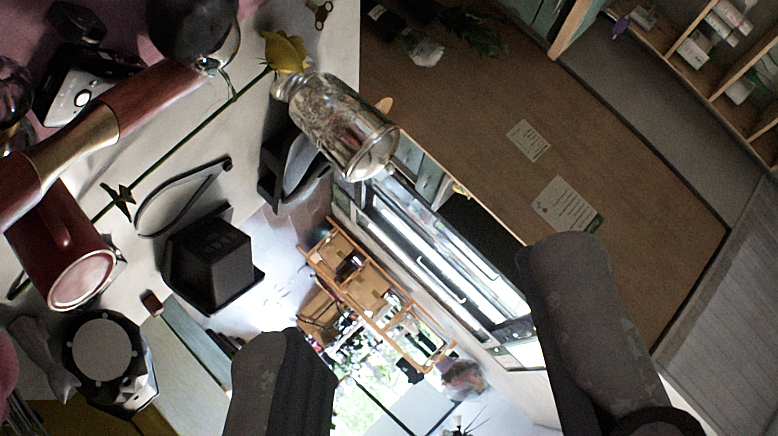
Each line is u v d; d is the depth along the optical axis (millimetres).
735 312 2338
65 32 311
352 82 877
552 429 5010
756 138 2257
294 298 6859
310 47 683
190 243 764
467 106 2556
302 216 4566
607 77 2642
